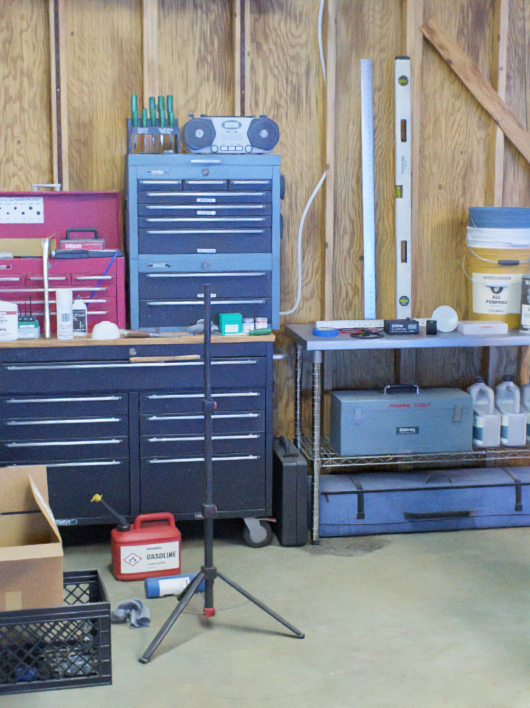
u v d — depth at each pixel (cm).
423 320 542.0
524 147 551.3
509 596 456.5
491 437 528.1
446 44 537.1
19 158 524.4
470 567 488.4
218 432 531.9
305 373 562.7
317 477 511.4
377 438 517.5
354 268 558.3
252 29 532.2
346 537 526.5
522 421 530.1
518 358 579.5
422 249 562.3
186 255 496.9
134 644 410.9
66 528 538.0
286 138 542.8
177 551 474.6
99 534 529.8
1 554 355.6
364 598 454.3
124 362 482.6
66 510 490.9
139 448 514.4
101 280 494.8
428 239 562.0
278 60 536.4
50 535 403.9
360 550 509.3
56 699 369.0
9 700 368.1
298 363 542.9
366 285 546.6
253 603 449.0
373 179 552.8
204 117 497.3
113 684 379.7
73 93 523.7
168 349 486.9
